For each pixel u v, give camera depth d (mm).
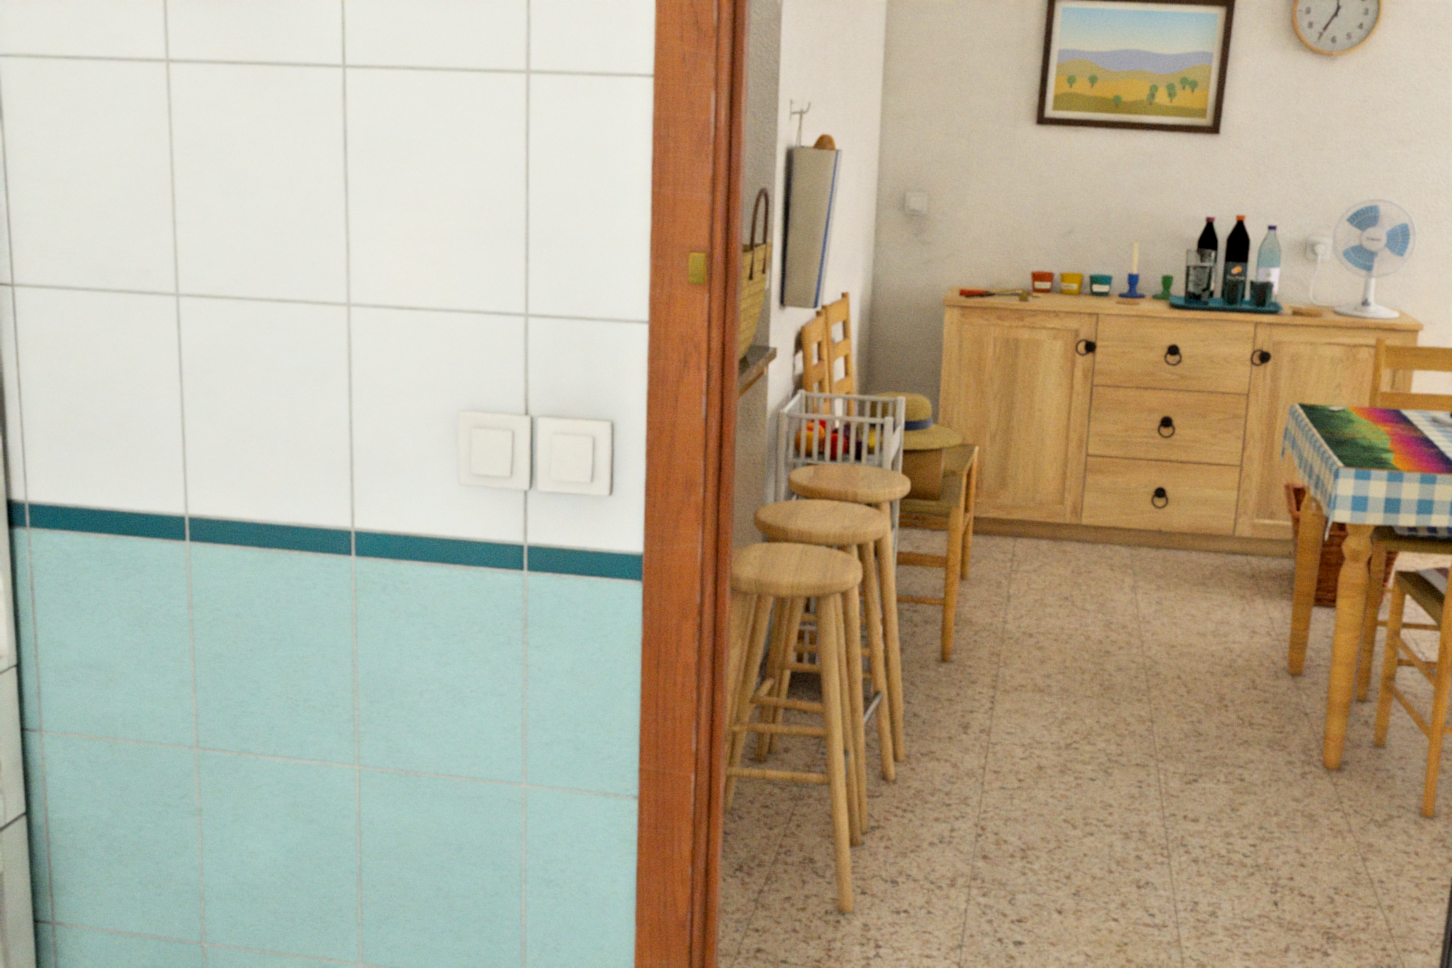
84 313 1926
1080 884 3442
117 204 1889
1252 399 5864
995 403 6045
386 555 1915
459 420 1847
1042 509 6093
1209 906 3366
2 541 1977
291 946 2054
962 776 3970
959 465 5187
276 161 1841
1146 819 3765
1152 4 6052
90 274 1914
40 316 1938
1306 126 6046
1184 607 5362
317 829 2012
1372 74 5967
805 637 4434
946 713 4373
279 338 1885
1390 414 4546
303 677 1971
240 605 1967
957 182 6329
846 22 5209
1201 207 6176
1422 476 3836
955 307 5998
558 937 1979
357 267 1849
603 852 1943
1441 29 5892
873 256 6450
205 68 1834
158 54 1841
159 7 1829
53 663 2034
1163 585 5600
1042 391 6002
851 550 3593
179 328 1908
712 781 1942
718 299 1781
